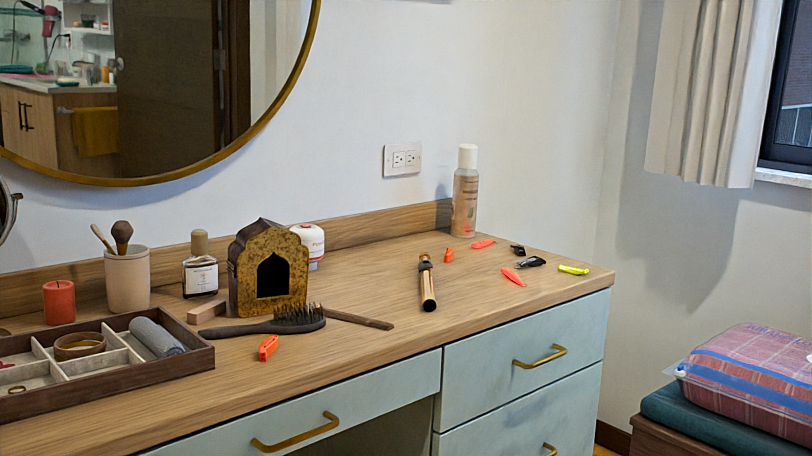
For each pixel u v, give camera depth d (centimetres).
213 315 125.1
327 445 155.5
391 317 128.6
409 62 170.3
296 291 128.8
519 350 141.6
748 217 203.1
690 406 176.4
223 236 146.2
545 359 141.8
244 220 149.5
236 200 147.3
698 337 218.2
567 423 159.1
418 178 179.9
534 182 211.2
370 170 169.1
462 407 133.4
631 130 224.3
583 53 214.1
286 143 152.4
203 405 96.9
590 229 235.7
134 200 133.4
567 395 156.7
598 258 238.7
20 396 91.0
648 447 179.9
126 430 90.4
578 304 152.3
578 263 163.4
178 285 139.3
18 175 119.7
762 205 200.1
